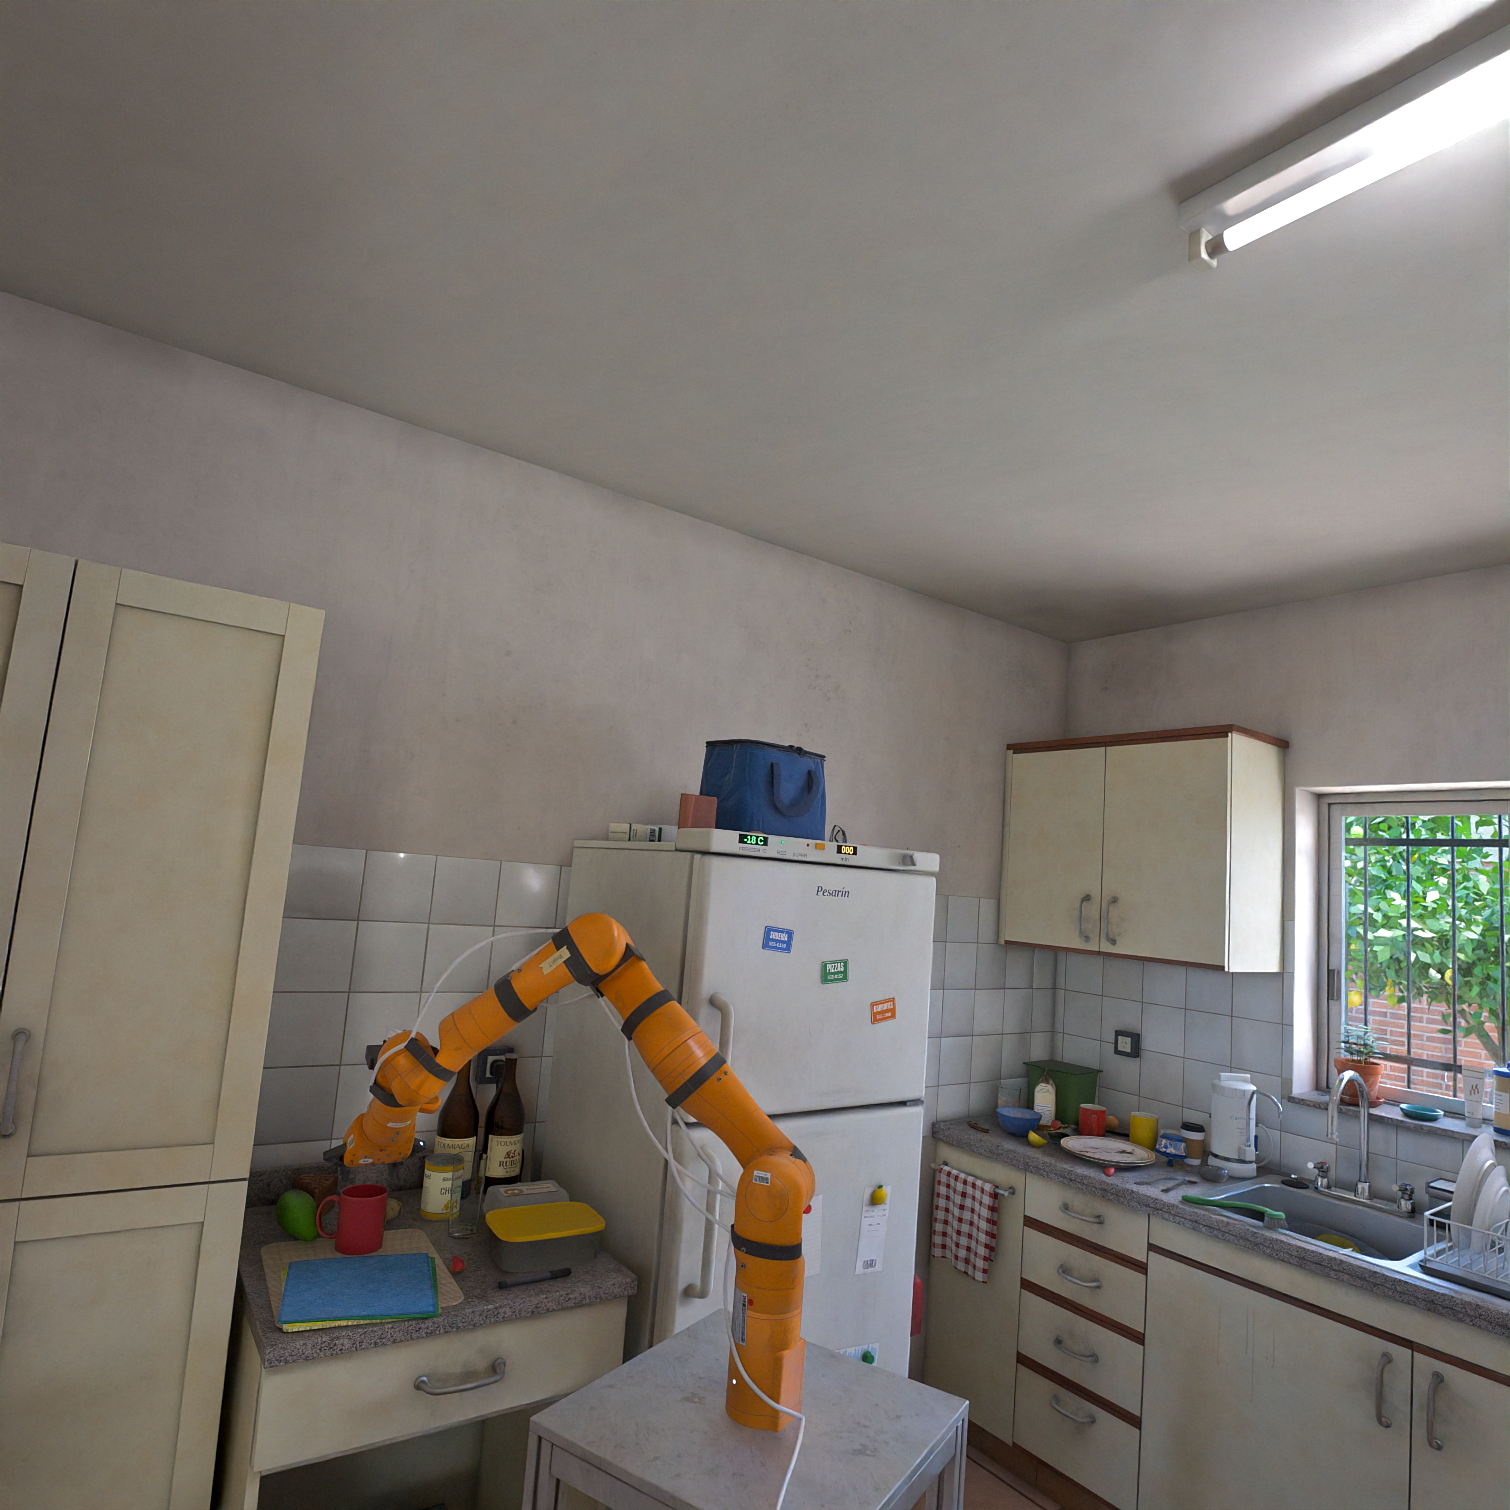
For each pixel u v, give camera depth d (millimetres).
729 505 2441
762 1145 1300
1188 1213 2238
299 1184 1785
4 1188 1254
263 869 1470
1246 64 1040
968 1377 2706
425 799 2078
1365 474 1984
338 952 1951
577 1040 2050
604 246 1451
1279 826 2744
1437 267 1337
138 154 1311
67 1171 1297
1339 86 1056
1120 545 2498
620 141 1234
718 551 2584
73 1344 1292
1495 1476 1708
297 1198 1652
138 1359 1335
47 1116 1294
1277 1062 2683
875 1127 1926
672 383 1850
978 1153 2767
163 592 1412
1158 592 2844
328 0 1048
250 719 1479
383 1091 1351
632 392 1897
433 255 1502
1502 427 1747
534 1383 1540
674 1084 1288
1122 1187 2385
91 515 1741
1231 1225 2153
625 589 2406
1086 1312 2436
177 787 1414
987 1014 3106
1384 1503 1843
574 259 1488
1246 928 2596
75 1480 1280
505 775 2190
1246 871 2614
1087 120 1139
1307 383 1665
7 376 1675
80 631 1346
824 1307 1821
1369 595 2657
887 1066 1955
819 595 2789
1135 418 1840
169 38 1110
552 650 2278
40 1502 1255
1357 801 2746
